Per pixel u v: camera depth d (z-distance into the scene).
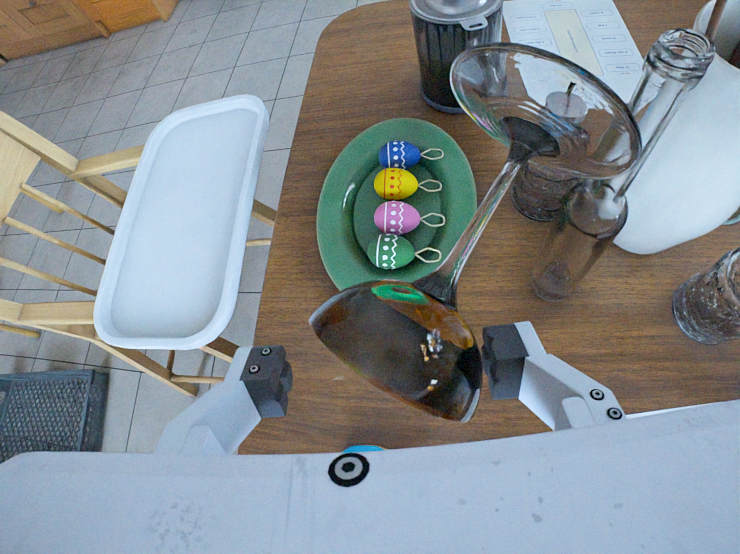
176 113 0.680
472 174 0.489
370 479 0.068
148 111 1.965
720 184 0.277
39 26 2.385
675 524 0.053
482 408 0.400
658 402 0.366
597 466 0.064
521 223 0.474
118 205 0.860
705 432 0.066
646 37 0.563
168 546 0.059
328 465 0.072
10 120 0.608
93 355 1.406
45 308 0.593
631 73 0.536
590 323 0.412
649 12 0.585
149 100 2.009
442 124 0.557
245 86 1.861
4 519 0.064
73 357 1.422
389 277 0.460
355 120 0.590
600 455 0.066
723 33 0.256
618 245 0.432
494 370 0.107
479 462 0.069
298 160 0.579
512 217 0.479
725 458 0.061
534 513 0.059
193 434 0.089
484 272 0.458
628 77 0.534
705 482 0.058
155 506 0.065
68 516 0.064
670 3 0.586
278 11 2.112
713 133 0.251
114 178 1.798
